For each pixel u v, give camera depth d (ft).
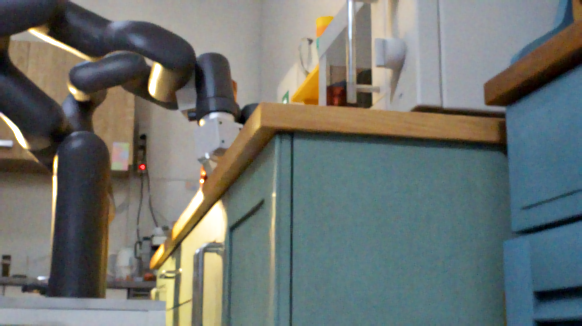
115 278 13.007
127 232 13.585
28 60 12.826
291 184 3.054
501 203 3.183
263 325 3.072
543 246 2.704
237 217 3.799
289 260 2.965
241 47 14.740
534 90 2.828
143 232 13.640
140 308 4.271
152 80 5.101
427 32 3.323
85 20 5.013
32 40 13.976
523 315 2.803
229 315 3.971
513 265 2.893
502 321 3.080
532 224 2.782
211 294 4.646
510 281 2.907
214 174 4.153
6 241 13.153
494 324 3.071
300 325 2.919
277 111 3.037
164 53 4.879
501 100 3.024
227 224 4.080
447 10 3.360
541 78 2.773
